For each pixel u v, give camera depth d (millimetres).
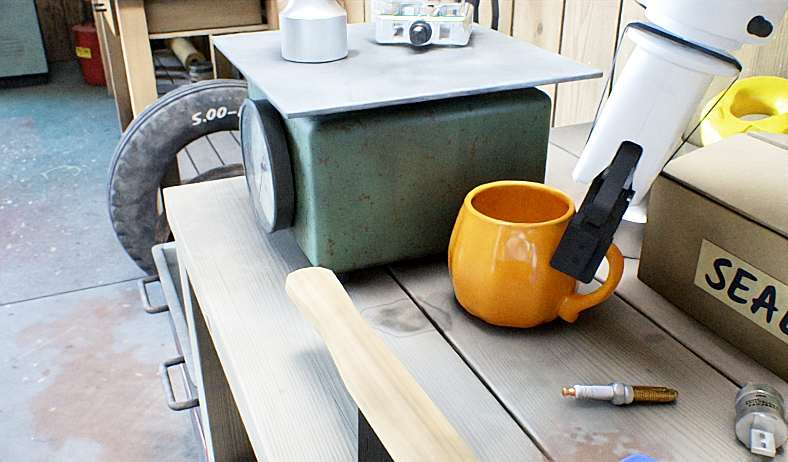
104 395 1846
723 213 548
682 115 459
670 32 503
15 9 4093
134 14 2236
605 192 470
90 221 2726
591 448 467
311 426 487
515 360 549
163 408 1802
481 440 474
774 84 819
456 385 524
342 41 653
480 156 635
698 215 572
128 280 2349
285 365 545
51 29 4764
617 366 542
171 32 2377
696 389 518
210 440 909
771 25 427
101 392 1857
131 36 2258
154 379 1902
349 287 643
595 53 1137
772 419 451
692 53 468
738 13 430
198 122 1889
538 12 1254
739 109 830
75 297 2257
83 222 2719
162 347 2025
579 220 510
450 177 632
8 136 3558
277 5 2224
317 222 605
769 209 527
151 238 1973
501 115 627
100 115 3840
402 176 613
